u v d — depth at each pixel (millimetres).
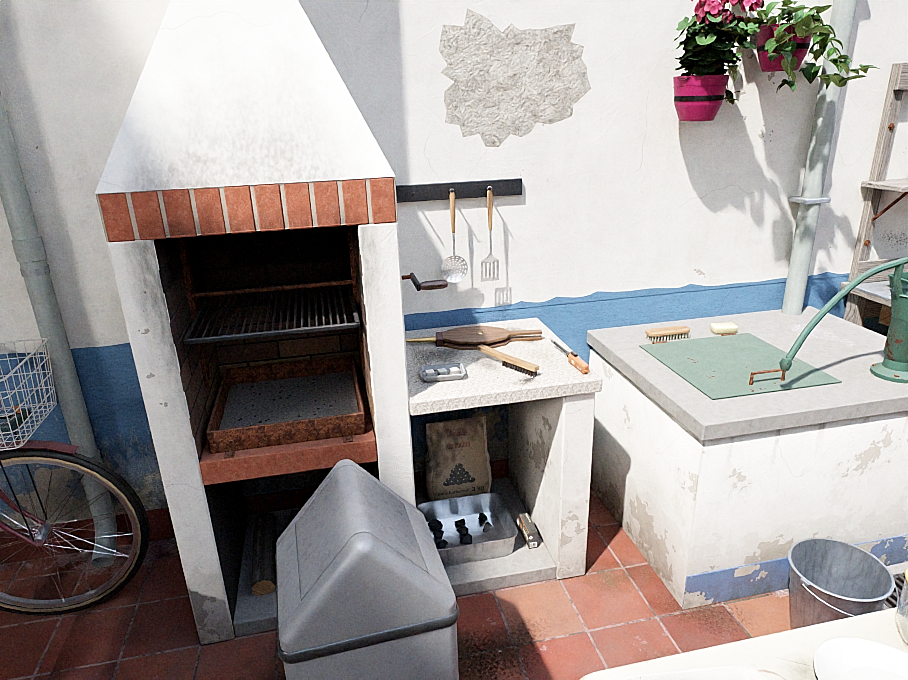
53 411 2335
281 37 1724
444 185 2324
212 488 2014
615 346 2496
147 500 2537
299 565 1382
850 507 2174
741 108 2480
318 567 1308
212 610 2051
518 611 2186
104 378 2331
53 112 2005
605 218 2523
